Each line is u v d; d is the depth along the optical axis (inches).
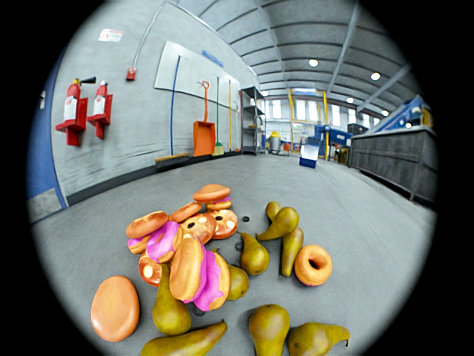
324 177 30.38
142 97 21.27
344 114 209.01
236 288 3.68
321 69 115.67
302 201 16.14
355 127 122.46
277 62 175.25
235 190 21.93
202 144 51.06
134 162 26.76
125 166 23.36
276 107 438.53
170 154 41.46
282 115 432.20
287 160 70.27
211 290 2.87
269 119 482.84
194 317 2.32
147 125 28.06
